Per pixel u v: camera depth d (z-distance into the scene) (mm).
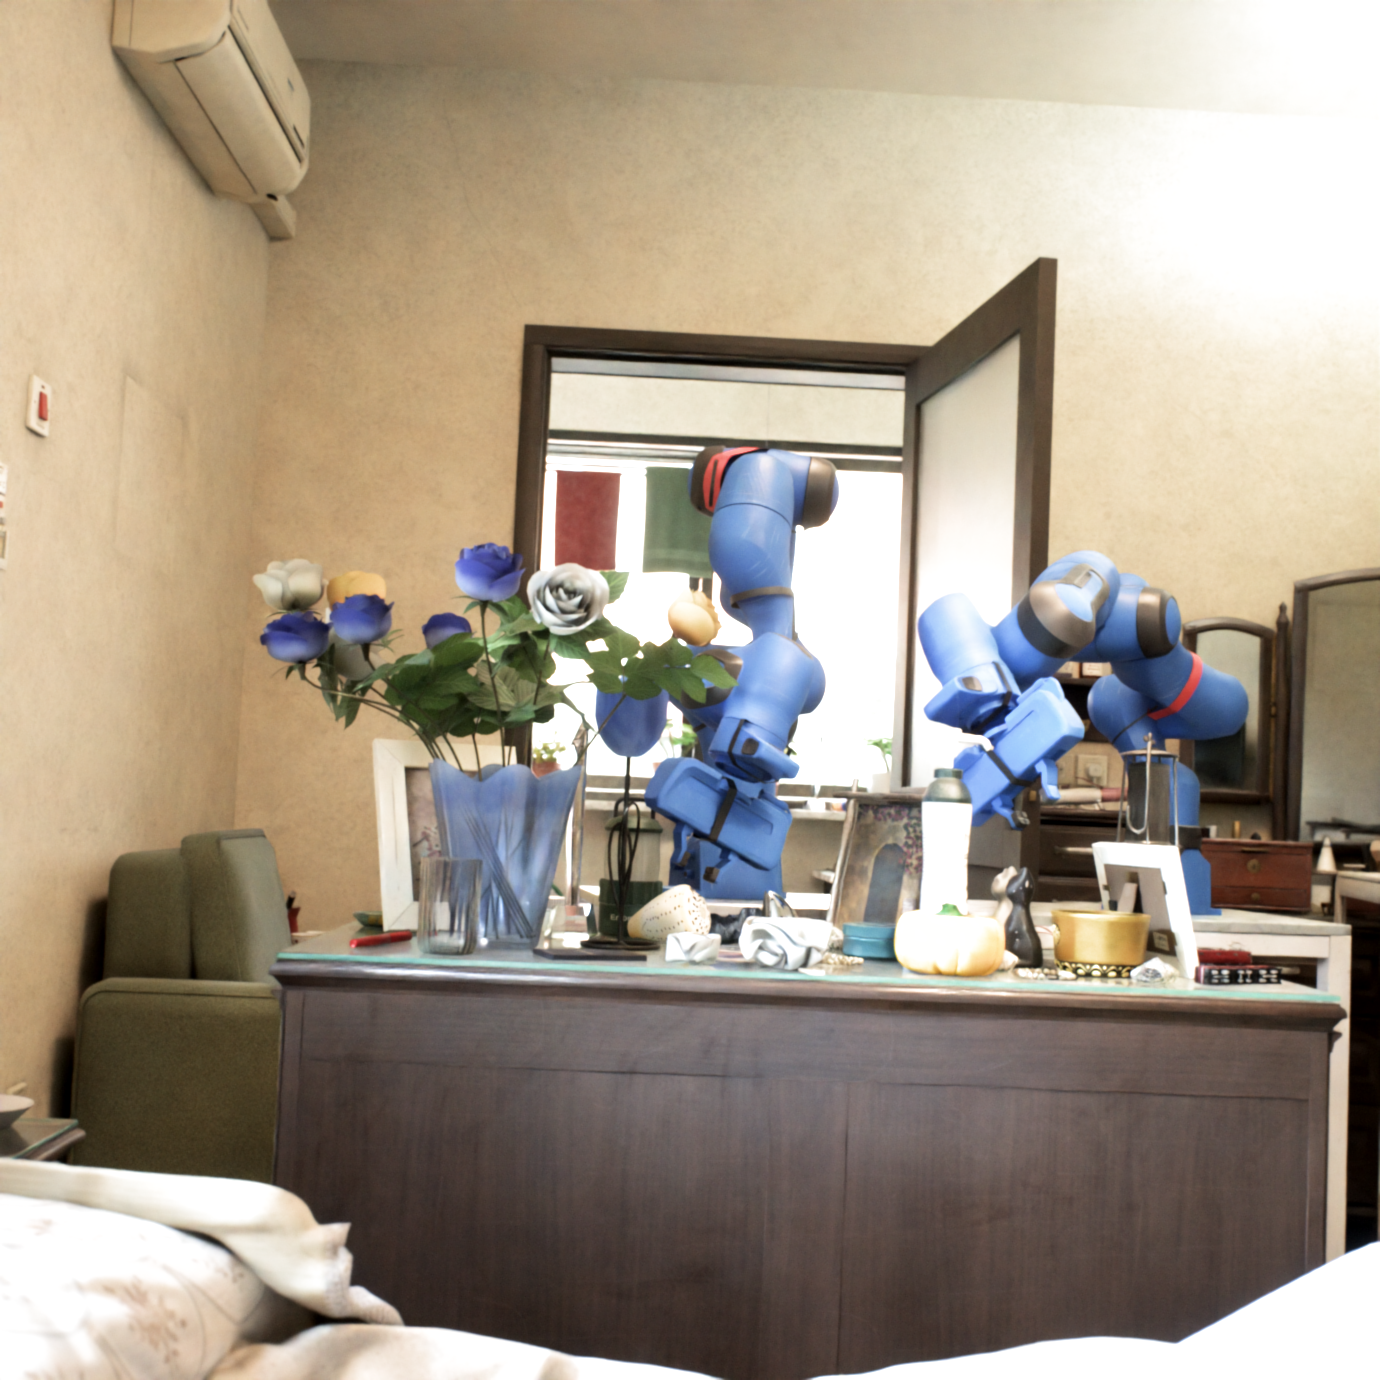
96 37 3109
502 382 4536
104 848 3373
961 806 2004
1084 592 2270
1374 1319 1071
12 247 2756
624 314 4558
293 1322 1336
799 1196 1825
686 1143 1825
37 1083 3053
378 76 4573
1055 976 1878
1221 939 2667
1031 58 4375
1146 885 2052
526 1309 1809
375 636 1859
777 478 2429
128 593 3452
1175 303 4613
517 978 1828
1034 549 3586
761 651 2246
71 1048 3230
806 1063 1833
